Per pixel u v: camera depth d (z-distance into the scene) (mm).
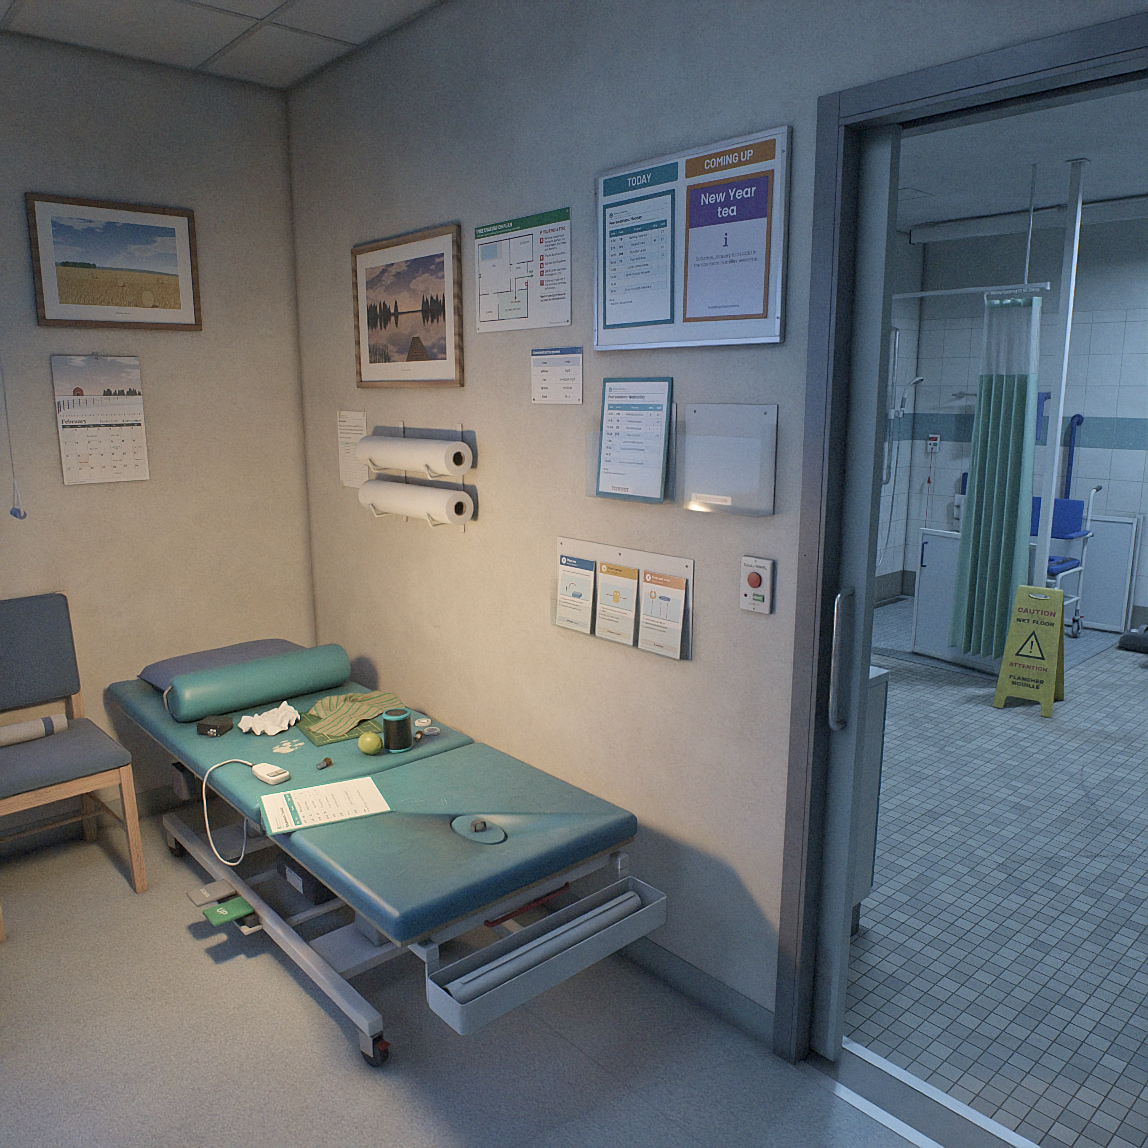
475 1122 1978
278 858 2805
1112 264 5743
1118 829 3297
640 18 2078
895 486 6849
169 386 3254
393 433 3119
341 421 3378
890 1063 2145
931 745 4109
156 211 3118
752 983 2223
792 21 1794
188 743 2620
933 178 4778
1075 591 6102
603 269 2250
